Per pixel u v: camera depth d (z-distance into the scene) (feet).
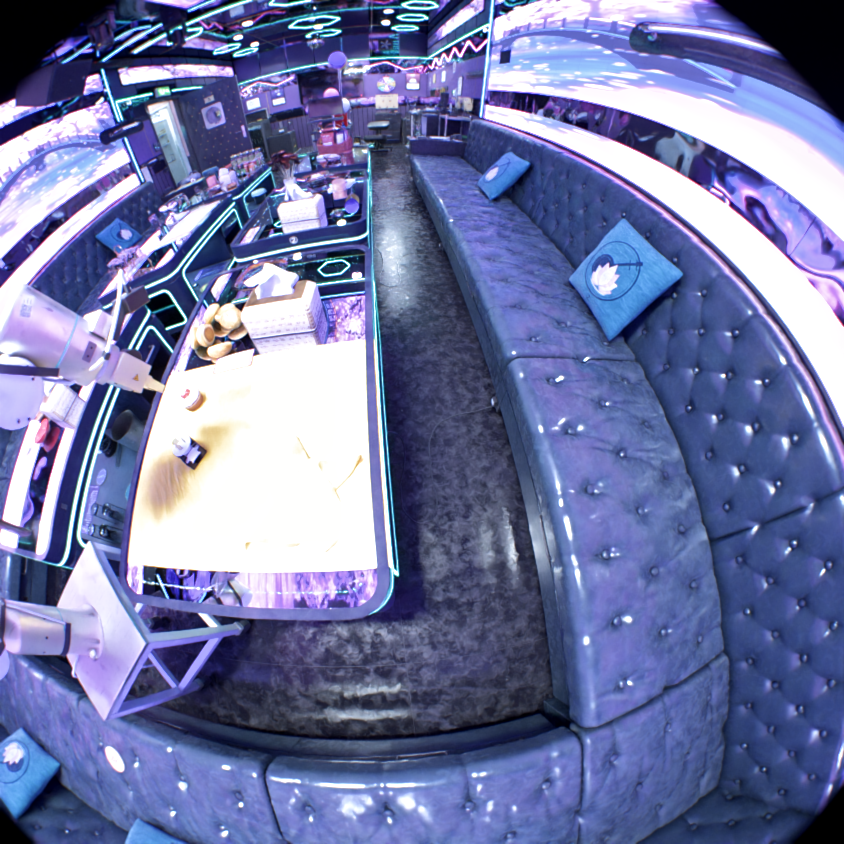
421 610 3.308
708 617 1.870
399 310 5.424
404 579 3.465
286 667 2.935
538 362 3.106
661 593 2.049
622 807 1.074
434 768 1.591
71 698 1.230
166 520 1.747
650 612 1.977
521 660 3.015
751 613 1.575
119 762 1.025
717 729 1.242
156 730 1.477
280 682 2.841
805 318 1.056
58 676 1.414
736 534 1.968
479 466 4.093
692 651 1.746
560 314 3.532
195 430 2.063
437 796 1.375
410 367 4.804
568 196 3.880
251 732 2.234
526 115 4.334
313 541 1.711
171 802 0.981
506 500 3.891
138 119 3.498
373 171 10.406
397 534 3.698
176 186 7.763
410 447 4.201
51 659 1.857
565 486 2.512
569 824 1.096
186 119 5.969
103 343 0.924
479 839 1.115
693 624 1.866
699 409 2.483
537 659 3.008
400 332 5.155
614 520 2.361
